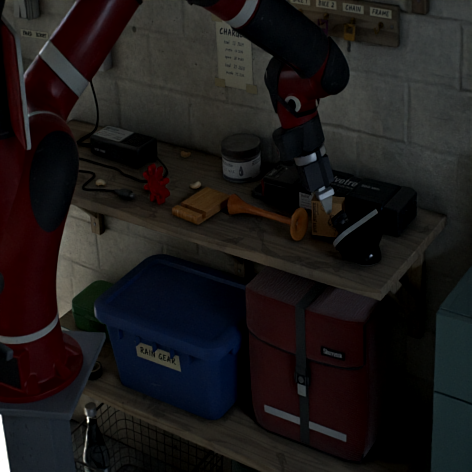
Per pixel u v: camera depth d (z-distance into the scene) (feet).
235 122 8.865
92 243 10.348
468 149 7.699
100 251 10.317
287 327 8.126
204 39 8.778
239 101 8.772
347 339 7.844
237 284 9.171
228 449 8.499
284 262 7.555
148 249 9.926
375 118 8.074
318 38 6.906
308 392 8.253
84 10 6.642
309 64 6.910
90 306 9.899
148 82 9.279
